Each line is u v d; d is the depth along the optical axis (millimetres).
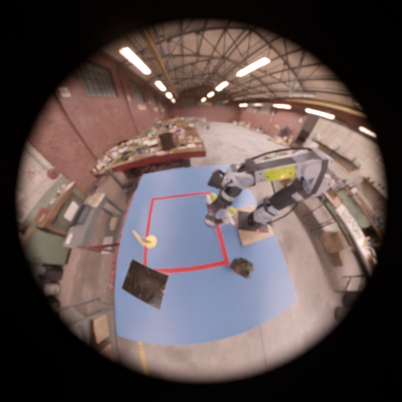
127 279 259
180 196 587
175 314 197
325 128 1011
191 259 357
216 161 2502
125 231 415
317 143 1487
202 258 361
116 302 177
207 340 124
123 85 1758
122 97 2152
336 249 575
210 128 7142
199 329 158
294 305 441
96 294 460
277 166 174
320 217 1270
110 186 1867
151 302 215
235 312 201
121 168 1090
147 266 315
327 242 785
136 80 2450
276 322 368
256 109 8465
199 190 623
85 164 1500
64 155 786
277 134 7026
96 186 1837
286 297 198
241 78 4521
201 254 372
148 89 4216
